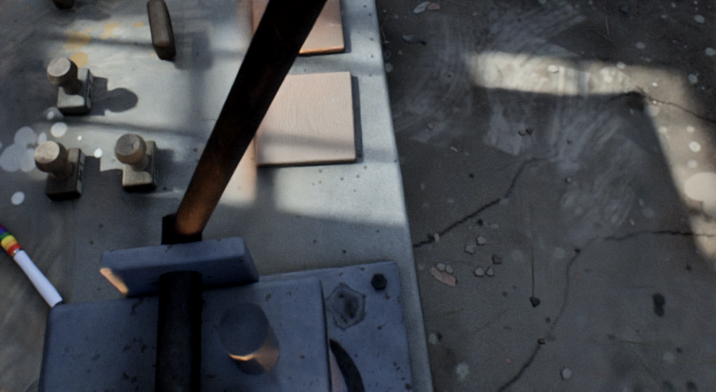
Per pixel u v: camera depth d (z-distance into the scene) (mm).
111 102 851
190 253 408
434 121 1757
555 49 1872
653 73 1832
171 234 421
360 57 886
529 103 1784
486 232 1604
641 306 1516
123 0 933
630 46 1877
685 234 1602
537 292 1532
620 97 1793
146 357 423
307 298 442
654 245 1588
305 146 807
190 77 870
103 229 766
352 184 794
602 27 1911
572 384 1434
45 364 421
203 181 354
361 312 704
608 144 1723
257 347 369
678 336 1483
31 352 699
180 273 415
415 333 708
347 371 668
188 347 395
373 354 683
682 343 1476
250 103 291
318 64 880
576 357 1461
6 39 900
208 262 409
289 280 449
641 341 1478
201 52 890
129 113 843
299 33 254
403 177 1676
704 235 1601
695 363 1455
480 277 1550
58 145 748
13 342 704
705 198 1647
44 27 910
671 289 1536
